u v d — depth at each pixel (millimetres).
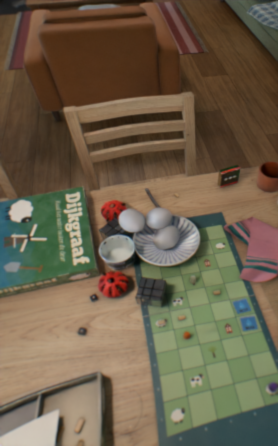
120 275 930
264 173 1239
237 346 851
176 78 2400
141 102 1302
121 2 3330
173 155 2299
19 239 1001
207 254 1033
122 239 1000
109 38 2087
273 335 872
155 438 741
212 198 1187
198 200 1180
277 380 802
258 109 2672
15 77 2971
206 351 843
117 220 1057
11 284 903
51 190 2078
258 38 3241
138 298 887
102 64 2210
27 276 919
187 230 1065
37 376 808
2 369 819
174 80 2405
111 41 2105
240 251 1044
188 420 754
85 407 753
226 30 3665
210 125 2527
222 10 4043
